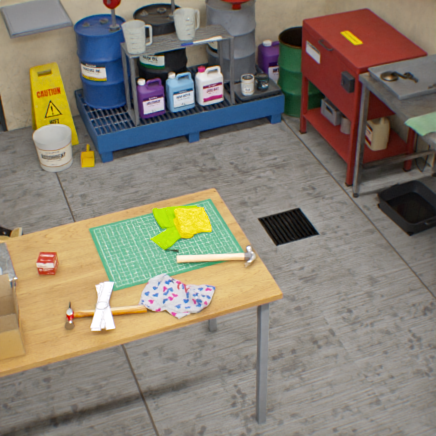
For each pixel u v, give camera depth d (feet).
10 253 11.633
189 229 11.724
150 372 13.555
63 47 19.203
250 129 19.471
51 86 18.652
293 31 19.547
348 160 17.068
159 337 14.190
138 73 20.307
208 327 14.279
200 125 18.875
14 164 18.835
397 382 13.051
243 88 19.039
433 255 15.483
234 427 12.548
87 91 18.990
